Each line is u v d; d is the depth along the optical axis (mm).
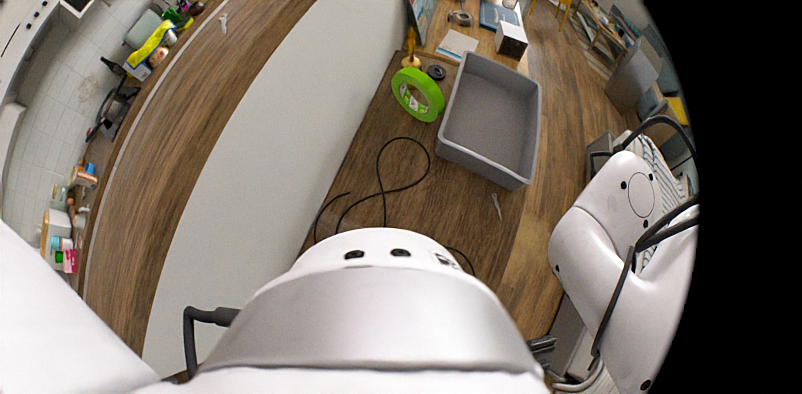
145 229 154
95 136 887
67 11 286
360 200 462
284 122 267
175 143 165
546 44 1071
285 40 203
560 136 960
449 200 414
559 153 949
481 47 499
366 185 471
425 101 474
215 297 270
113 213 181
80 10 347
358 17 302
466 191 407
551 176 952
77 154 861
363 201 465
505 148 393
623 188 54
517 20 458
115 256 165
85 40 591
